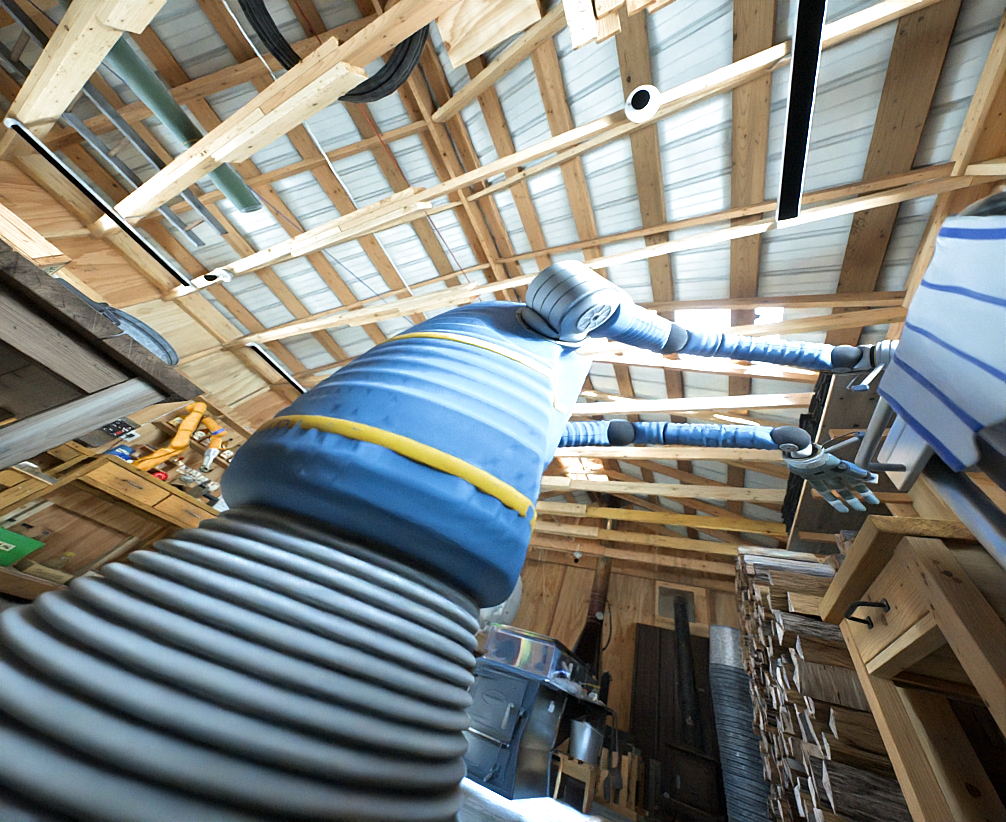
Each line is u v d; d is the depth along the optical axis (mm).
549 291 522
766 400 2073
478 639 3845
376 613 253
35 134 2141
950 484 447
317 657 216
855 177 1494
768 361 864
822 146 1495
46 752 154
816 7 962
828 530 2237
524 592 4944
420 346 453
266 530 282
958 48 1145
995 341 242
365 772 191
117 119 1990
